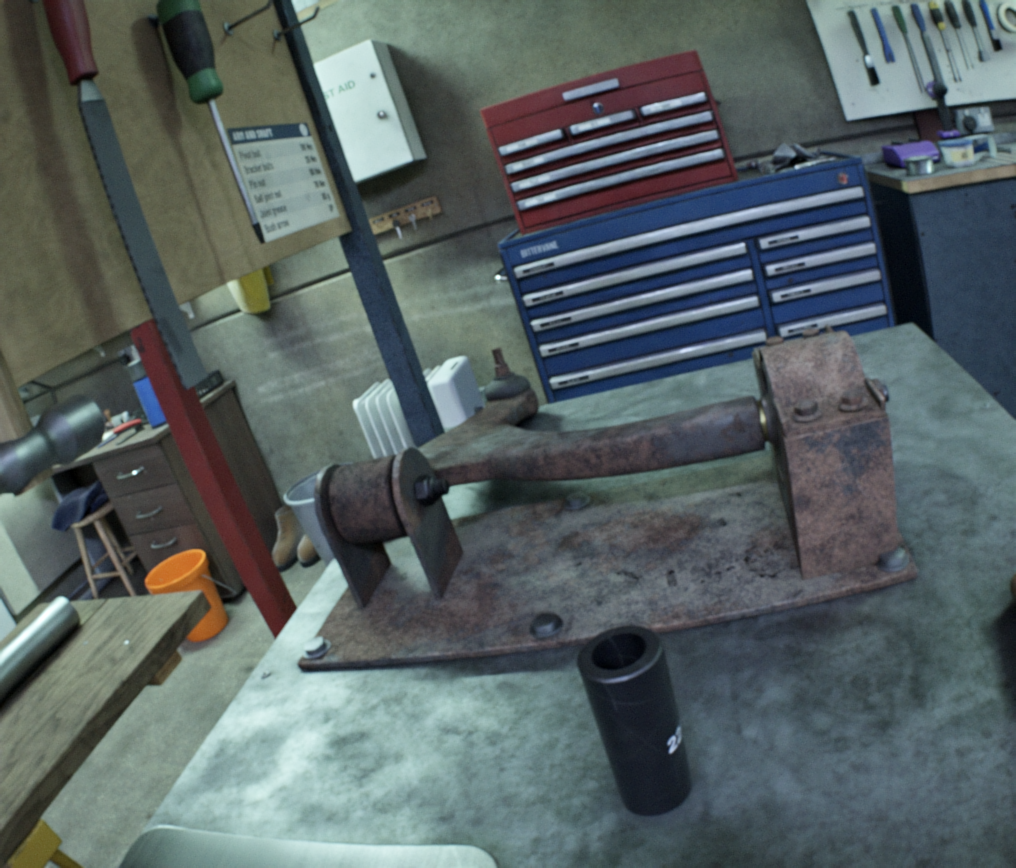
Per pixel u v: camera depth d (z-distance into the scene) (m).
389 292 0.799
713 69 2.068
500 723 0.377
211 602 2.478
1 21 0.320
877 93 1.911
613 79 1.816
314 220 0.686
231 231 0.552
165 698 2.161
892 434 0.506
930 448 0.465
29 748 0.674
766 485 0.502
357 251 0.772
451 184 2.440
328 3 2.364
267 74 0.642
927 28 1.752
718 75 2.072
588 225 1.899
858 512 0.363
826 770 0.264
